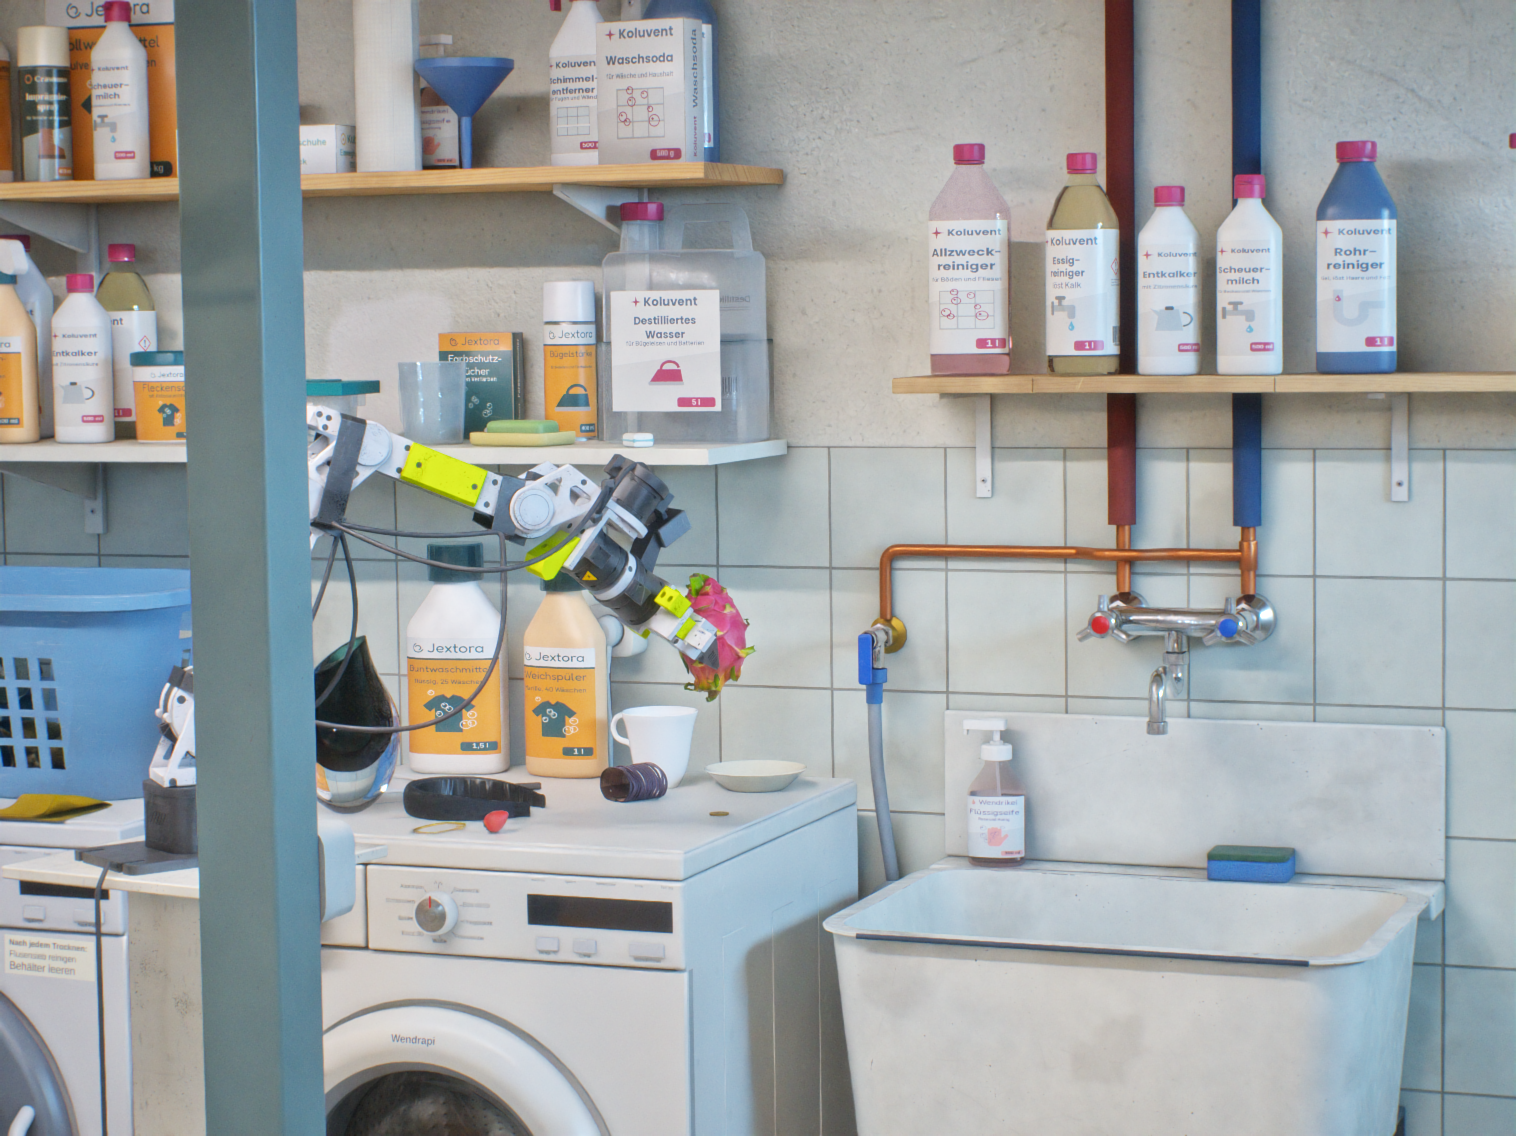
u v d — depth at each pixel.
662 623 3.379
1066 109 3.847
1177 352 3.689
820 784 3.897
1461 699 3.733
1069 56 3.841
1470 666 3.726
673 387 3.881
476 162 4.132
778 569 4.026
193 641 2.128
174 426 4.082
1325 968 3.331
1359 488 3.756
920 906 3.809
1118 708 3.882
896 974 3.498
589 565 3.335
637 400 3.899
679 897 3.433
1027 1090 3.466
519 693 4.169
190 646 3.894
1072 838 3.905
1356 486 3.757
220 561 2.115
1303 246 3.758
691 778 3.961
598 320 4.088
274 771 2.116
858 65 3.936
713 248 4.024
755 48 3.983
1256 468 3.768
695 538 4.063
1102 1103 3.437
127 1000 3.689
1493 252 3.681
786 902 3.721
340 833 2.198
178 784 3.182
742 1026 3.595
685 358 3.872
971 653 3.943
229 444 2.105
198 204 2.099
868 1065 3.532
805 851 3.776
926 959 3.483
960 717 3.944
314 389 3.955
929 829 3.981
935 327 3.791
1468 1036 3.762
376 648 4.239
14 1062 3.701
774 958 3.684
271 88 2.097
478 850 3.515
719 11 3.996
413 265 4.176
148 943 3.209
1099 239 3.696
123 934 3.685
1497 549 3.705
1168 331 3.688
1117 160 3.791
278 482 2.114
